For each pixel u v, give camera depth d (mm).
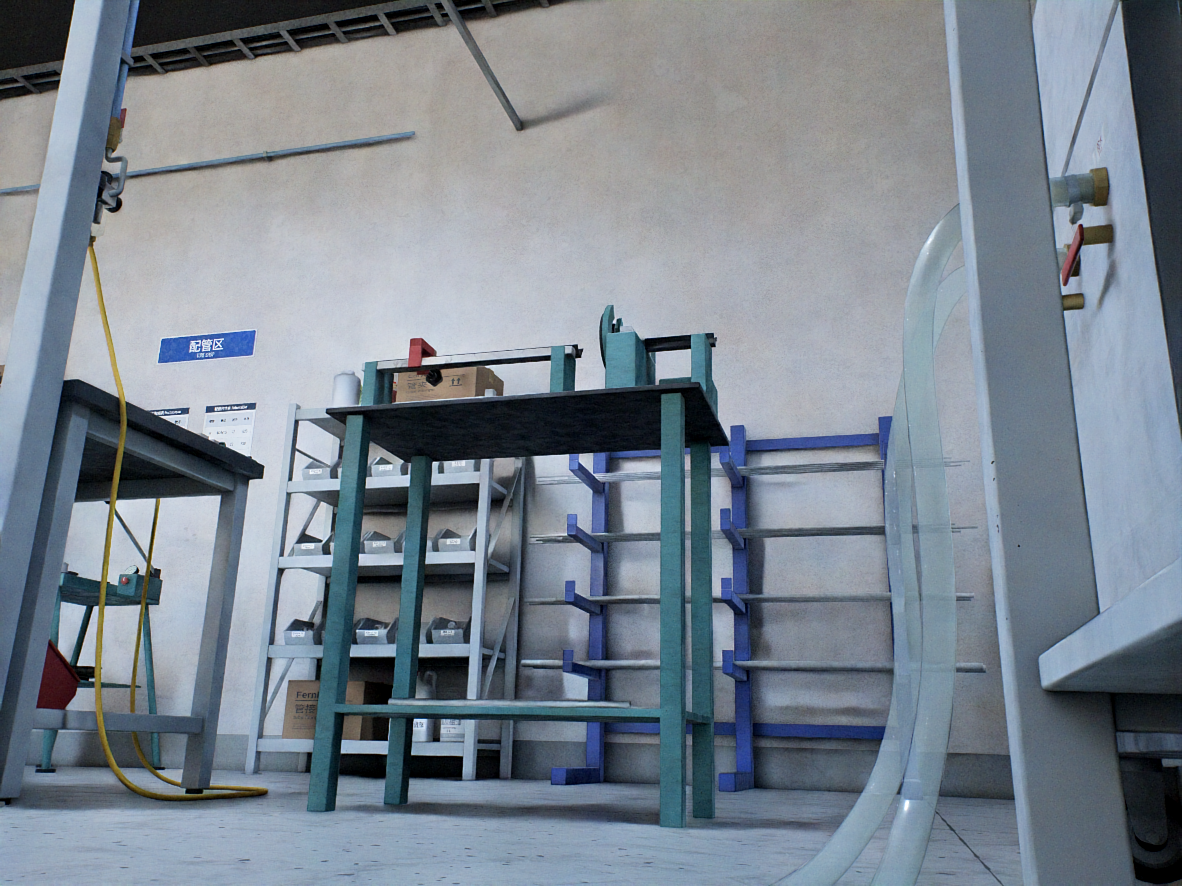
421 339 2302
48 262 2187
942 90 4765
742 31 5158
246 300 5544
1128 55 807
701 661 2138
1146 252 777
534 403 2068
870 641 4159
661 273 4898
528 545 4688
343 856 1168
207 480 2638
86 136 2293
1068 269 932
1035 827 566
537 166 5271
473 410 2121
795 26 5081
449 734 4169
